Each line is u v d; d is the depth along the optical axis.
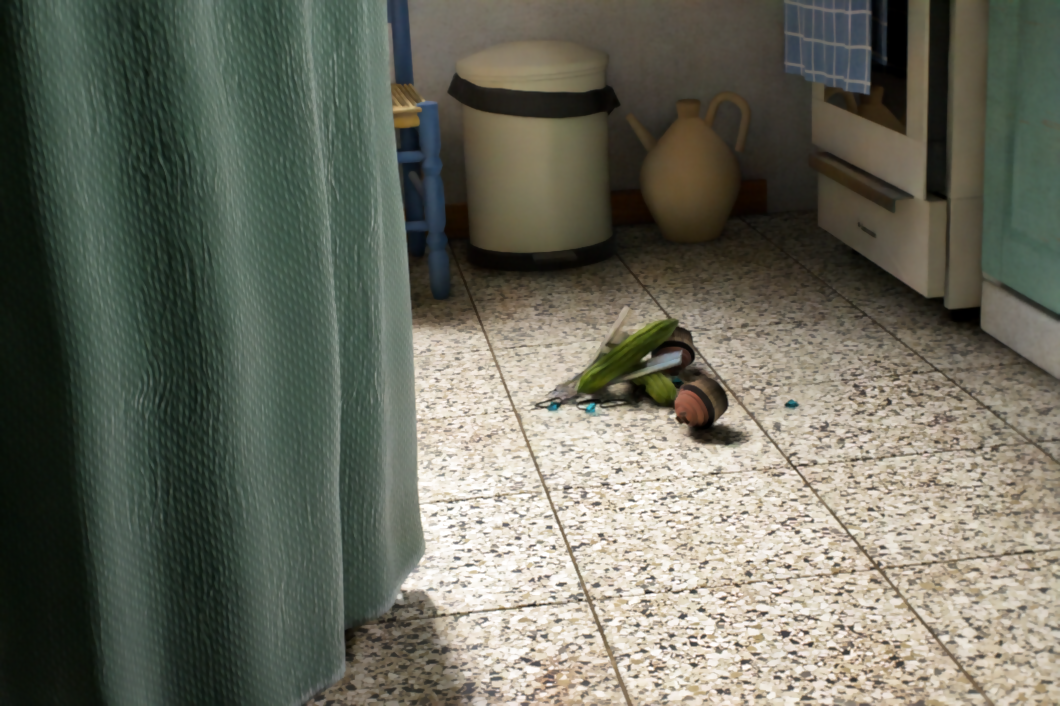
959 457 1.945
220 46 1.188
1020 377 2.225
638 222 3.312
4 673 1.185
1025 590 1.587
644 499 1.870
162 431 1.199
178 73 1.140
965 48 2.346
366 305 1.412
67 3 1.074
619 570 1.685
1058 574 1.618
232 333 1.208
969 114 2.376
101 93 1.117
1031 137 2.164
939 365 2.296
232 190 1.204
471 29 3.165
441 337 2.579
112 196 1.137
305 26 1.241
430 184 2.744
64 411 1.120
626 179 3.294
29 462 1.134
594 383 2.229
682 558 1.706
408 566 1.600
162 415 1.196
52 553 1.155
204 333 1.191
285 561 1.313
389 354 1.527
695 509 1.833
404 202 3.245
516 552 1.744
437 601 1.636
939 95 2.378
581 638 1.540
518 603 1.621
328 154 1.350
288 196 1.257
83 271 1.109
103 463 1.149
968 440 1.999
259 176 1.236
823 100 2.844
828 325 2.524
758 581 1.643
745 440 2.042
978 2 2.329
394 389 1.541
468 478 1.967
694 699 1.416
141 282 1.164
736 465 1.959
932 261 2.438
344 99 1.348
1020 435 2.007
